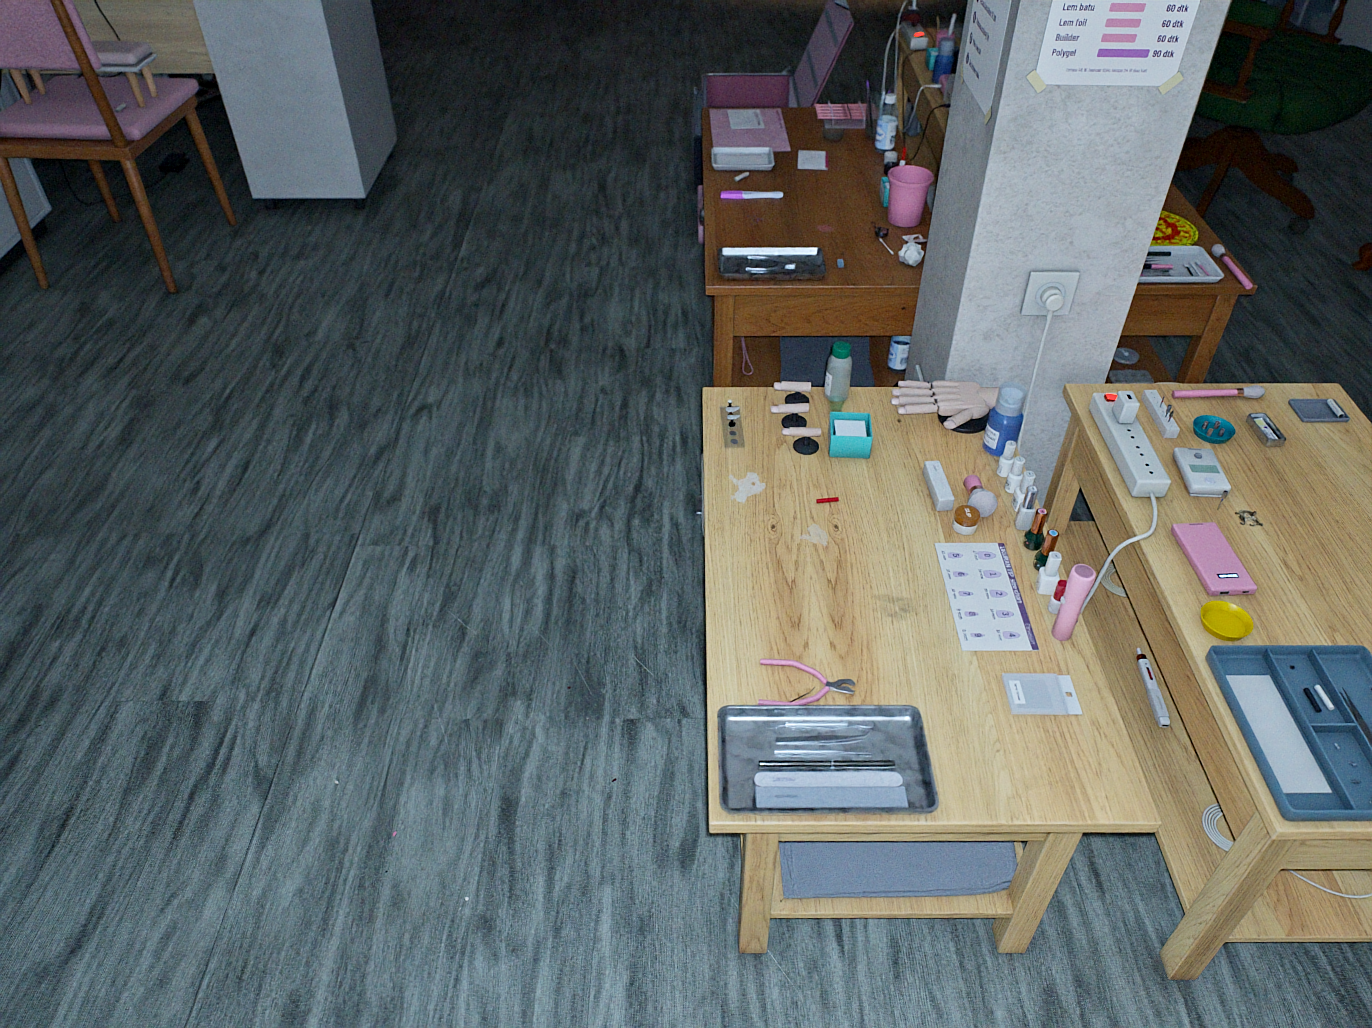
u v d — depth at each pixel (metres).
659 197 3.441
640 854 1.639
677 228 3.271
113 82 2.972
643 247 3.175
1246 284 2.089
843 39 3.131
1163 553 1.515
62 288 2.990
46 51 2.546
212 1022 1.446
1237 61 3.018
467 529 2.213
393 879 1.608
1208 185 3.214
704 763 1.767
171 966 1.506
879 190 2.446
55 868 1.622
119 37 3.128
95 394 2.591
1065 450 1.893
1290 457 1.684
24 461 2.390
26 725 1.829
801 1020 1.448
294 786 1.734
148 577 2.105
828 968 1.503
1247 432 1.734
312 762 1.770
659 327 2.826
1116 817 1.187
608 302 2.927
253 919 1.559
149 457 2.400
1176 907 1.572
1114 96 1.530
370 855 1.639
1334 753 1.247
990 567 1.492
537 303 2.923
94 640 1.978
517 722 1.832
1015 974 1.496
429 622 2.012
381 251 3.158
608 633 1.990
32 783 1.739
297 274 3.051
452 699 1.871
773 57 4.491
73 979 1.492
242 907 1.574
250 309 2.901
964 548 1.522
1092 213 1.656
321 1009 1.460
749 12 4.981
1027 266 1.720
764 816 1.188
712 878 1.608
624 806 1.705
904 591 1.457
